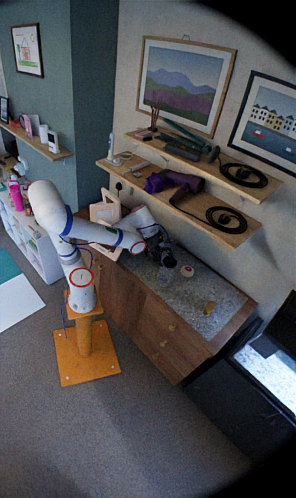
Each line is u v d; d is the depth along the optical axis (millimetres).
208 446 1354
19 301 2091
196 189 1128
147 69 1097
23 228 1995
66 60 1106
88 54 1109
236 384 1068
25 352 1789
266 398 941
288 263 989
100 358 1756
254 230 983
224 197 1115
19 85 1613
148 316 1359
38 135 1658
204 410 1435
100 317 2001
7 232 2639
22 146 2088
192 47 875
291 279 1005
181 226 1426
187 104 1032
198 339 1062
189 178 1133
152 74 1090
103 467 1293
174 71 996
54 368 1712
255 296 1209
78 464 1303
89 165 1580
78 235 844
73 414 1504
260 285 1157
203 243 1348
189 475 1242
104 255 1458
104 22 1040
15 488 1187
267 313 1187
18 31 1284
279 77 693
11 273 2304
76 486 1217
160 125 1214
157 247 1118
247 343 939
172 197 1080
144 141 1071
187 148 1024
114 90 1336
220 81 867
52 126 1516
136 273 1320
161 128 1202
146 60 1074
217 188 1124
